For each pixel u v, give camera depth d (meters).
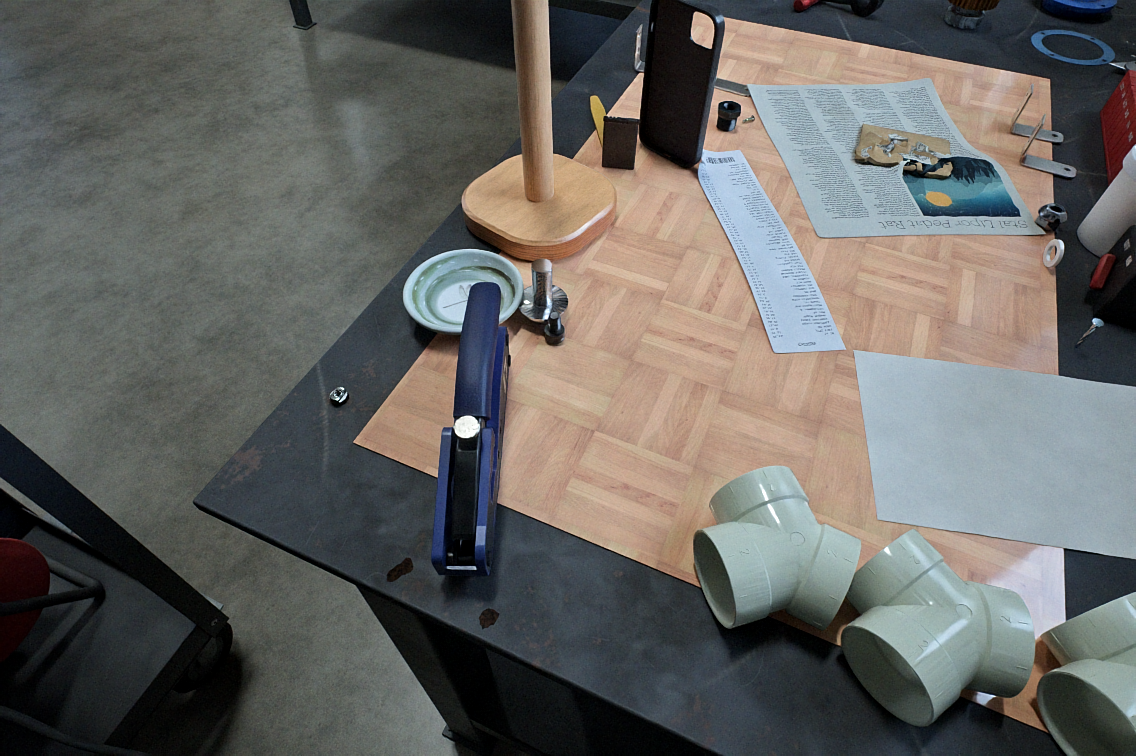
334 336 1.681
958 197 0.642
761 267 0.577
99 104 2.382
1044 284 0.566
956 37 0.862
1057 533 0.420
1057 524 0.424
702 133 0.634
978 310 0.546
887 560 0.353
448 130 2.288
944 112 0.740
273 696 1.149
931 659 0.320
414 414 0.477
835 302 0.551
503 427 0.464
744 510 0.376
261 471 0.448
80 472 1.427
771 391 0.492
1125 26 0.886
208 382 1.585
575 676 0.367
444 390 0.490
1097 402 0.488
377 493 0.438
